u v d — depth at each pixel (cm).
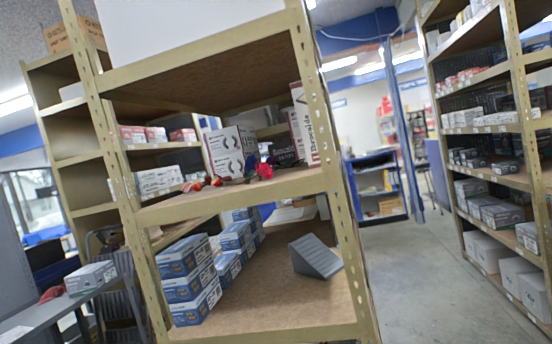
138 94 97.3
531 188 143.1
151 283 81.4
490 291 211.3
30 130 490.8
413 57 644.6
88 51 193.6
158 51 84.3
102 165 256.1
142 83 87.7
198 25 81.1
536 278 170.0
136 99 96.6
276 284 101.9
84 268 174.5
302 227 165.3
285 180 70.3
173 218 77.6
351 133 914.0
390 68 360.6
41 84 217.6
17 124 471.4
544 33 615.7
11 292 174.6
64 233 586.6
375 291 247.4
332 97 910.8
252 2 77.5
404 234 356.6
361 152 915.8
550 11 185.4
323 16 343.3
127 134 210.3
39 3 207.1
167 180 245.0
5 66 281.9
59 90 211.2
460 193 243.3
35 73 214.9
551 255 143.1
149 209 80.2
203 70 89.3
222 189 87.9
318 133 66.8
